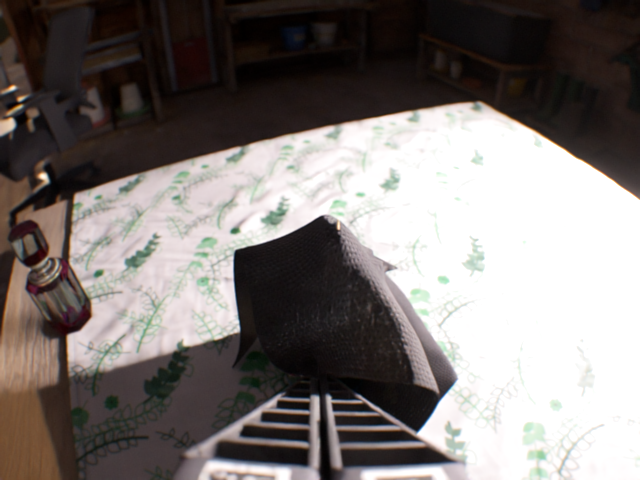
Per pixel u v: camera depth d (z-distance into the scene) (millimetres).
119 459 221
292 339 165
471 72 3114
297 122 2477
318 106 2686
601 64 2097
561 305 319
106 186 487
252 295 162
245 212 433
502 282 345
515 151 546
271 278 165
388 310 158
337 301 157
